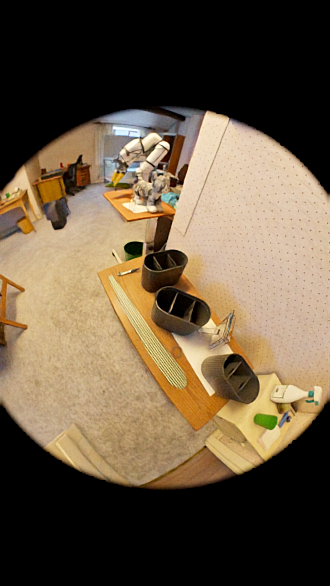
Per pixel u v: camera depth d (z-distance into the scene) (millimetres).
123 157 543
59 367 770
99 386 788
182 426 733
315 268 250
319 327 279
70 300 1070
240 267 520
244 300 572
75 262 1293
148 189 609
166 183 543
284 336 431
